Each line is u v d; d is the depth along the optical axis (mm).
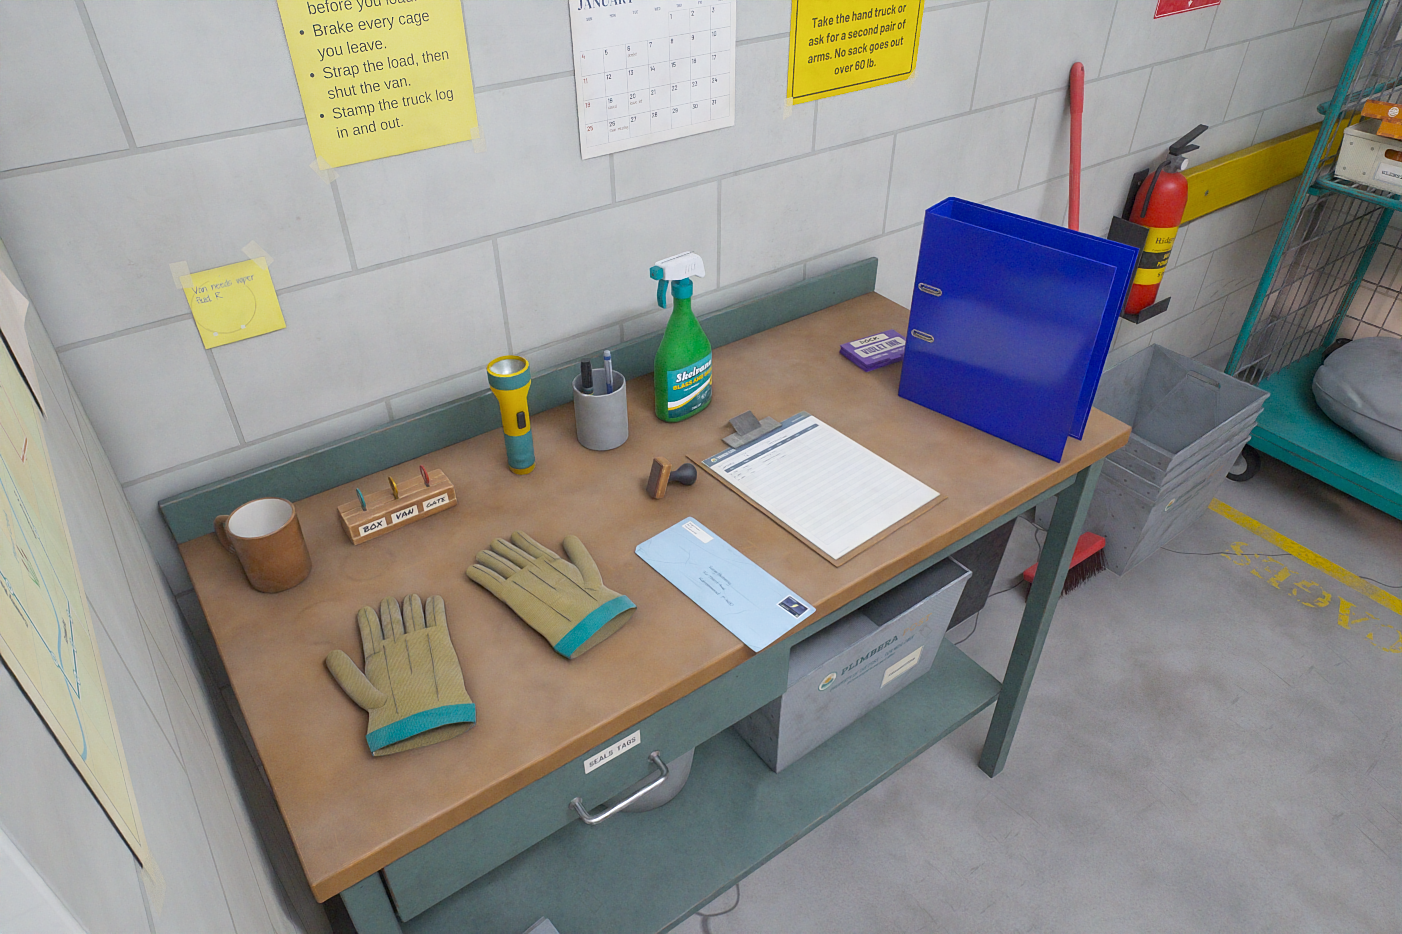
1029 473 1379
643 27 1315
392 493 1287
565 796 1070
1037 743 2086
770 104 1516
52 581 433
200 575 1208
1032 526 2678
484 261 1352
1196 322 2921
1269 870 1847
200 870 511
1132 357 2603
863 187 1740
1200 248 2683
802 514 1296
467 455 1417
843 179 1699
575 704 1042
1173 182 2201
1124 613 2404
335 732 1013
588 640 1112
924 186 1840
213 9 1009
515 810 1026
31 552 413
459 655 1100
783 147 1577
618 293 1525
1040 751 2070
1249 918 1770
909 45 1629
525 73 1249
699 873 1588
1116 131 2138
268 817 1291
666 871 1591
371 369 1332
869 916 1774
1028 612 1734
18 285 956
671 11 1328
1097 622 2379
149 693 614
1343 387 2596
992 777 2011
